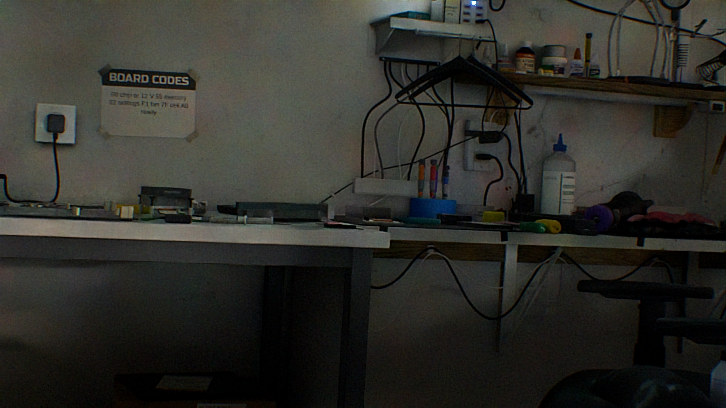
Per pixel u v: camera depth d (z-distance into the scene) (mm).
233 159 2588
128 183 2512
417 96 2731
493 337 2827
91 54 2473
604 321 2931
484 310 2815
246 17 2583
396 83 2674
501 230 2312
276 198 2626
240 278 2606
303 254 1981
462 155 2775
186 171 2553
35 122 2419
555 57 2778
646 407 1928
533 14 2824
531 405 2871
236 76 2582
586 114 2884
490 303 2820
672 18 2903
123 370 2527
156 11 2515
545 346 2877
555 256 2580
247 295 2613
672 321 1731
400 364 2747
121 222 1841
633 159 2935
